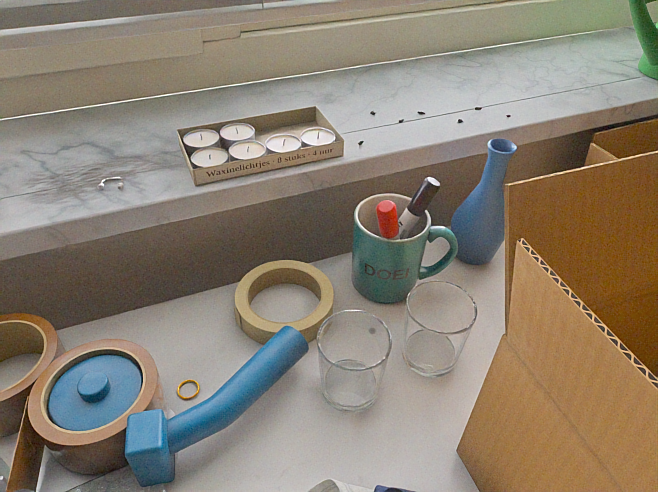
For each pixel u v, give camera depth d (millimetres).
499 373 352
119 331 535
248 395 439
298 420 466
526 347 308
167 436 406
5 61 563
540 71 757
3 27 467
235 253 664
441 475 432
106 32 499
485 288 594
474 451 412
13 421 439
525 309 288
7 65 566
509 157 535
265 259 692
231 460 437
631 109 696
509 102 682
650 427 217
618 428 243
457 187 750
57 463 428
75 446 387
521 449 346
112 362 446
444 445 451
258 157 530
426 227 523
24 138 583
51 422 399
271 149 551
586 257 340
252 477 427
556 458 312
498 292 589
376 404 479
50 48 572
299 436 454
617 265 351
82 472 417
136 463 386
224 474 428
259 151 548
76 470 416
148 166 548
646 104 702
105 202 500
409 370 508
